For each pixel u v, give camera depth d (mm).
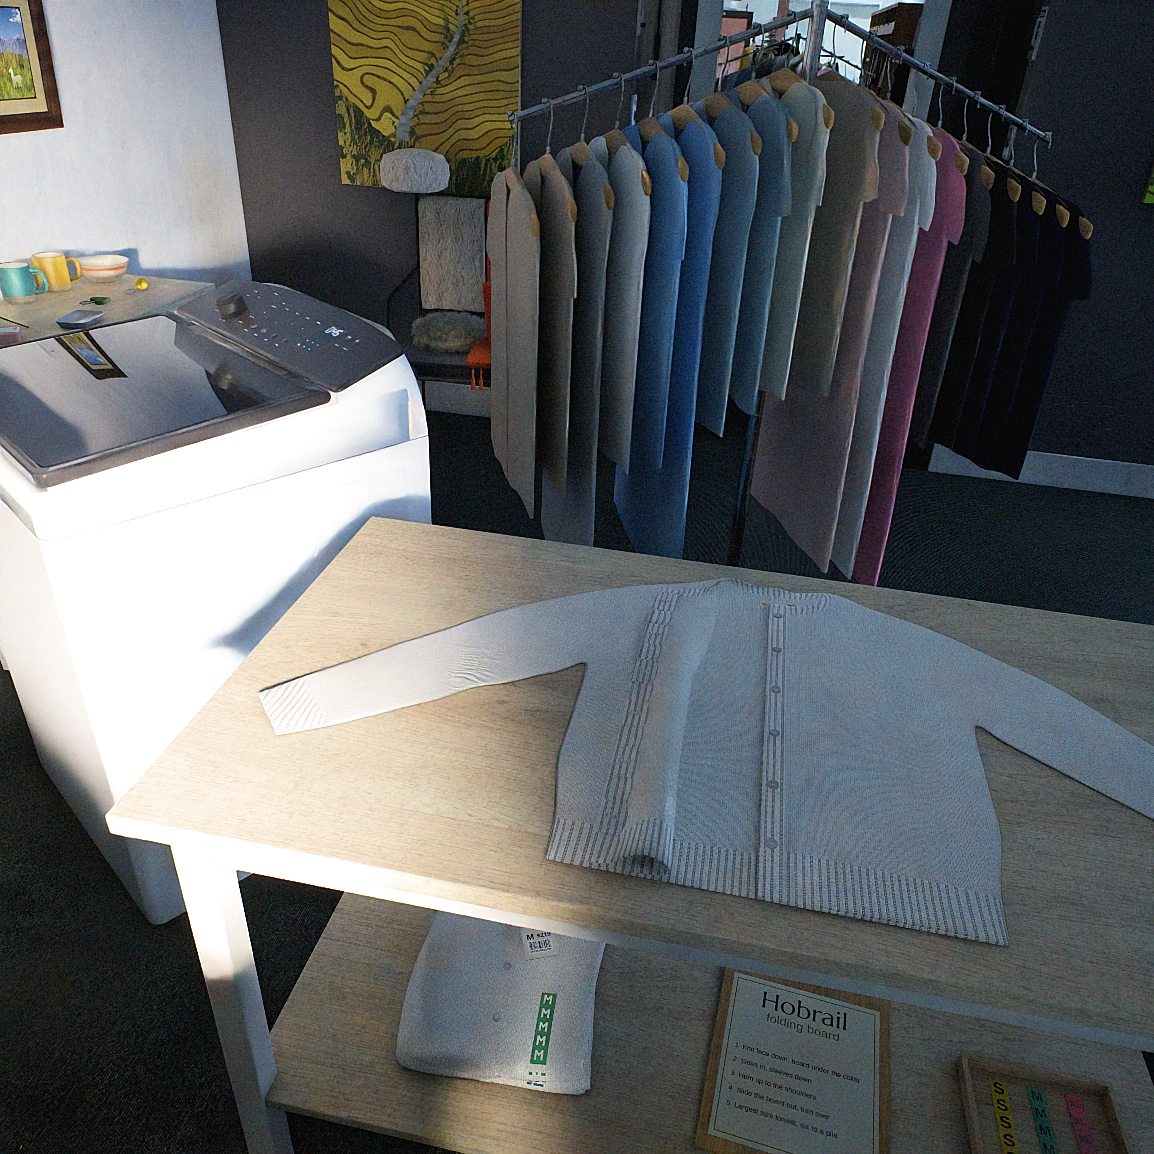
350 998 1326
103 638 1355
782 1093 1234
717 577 1365
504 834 908
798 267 1800
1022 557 3080
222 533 1426
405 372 1558
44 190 2668
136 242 3093
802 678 1150
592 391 1826
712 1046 1286
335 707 1054
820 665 1176
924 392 2042
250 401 1427
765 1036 1303
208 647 1492
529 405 1779
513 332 1837
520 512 3170
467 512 3149
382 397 1537
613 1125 1191
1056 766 1034
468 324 3204
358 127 3420
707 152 1676
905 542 3129
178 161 3250
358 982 1348
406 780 965
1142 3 2828
